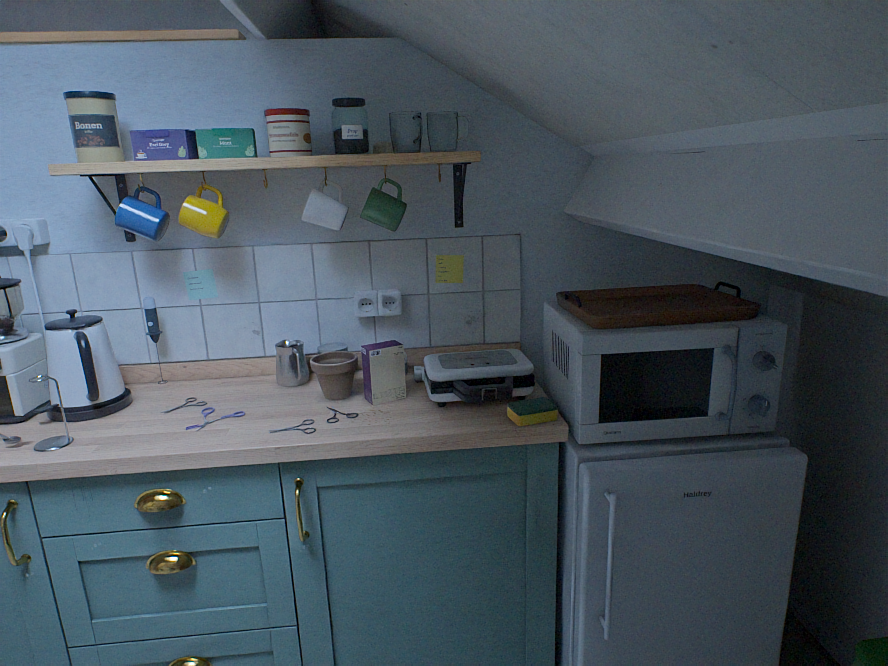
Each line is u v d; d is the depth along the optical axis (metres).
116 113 1.357
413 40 1.427
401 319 1.647
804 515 1.866
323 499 1.284
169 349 1.606
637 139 1.226
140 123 1.467
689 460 1.228
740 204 0.862
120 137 1.371
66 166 1.281
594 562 1.250
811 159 0.764
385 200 1.403
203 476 1.235
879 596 1.587
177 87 1.454
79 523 1.236
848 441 1.665
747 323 1.260
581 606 1.282
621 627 1.301
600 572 1.258
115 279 1.546
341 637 1.380
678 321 1.255
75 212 1.505
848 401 1.657
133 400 1.489
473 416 1.323
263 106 1.484
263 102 1.481
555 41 0.931
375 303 1.584
